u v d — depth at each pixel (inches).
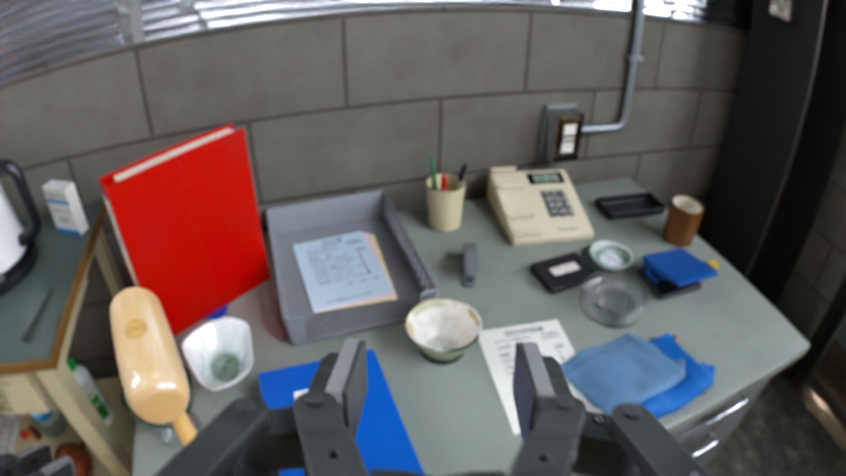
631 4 42.31
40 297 26.27
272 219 42.32
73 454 33.57
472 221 45.30
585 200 48.78
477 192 49.36
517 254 41.28
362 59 38.58
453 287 37.82
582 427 5.00
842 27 42.10
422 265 36.11
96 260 40.19
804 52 39.42
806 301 57.85
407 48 39.16
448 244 42.35
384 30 37.74
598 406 27.61
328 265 39.40
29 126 31.50
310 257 40.22
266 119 38.87
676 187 58.35
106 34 30.45
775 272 63.07
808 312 57.53
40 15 27.25
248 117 38.27
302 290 37.02
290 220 42.94
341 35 36.94
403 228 39.60
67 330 27.08
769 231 60.47
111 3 29.30
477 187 49.02
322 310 35.23
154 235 28.63
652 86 48.52
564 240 42.61
